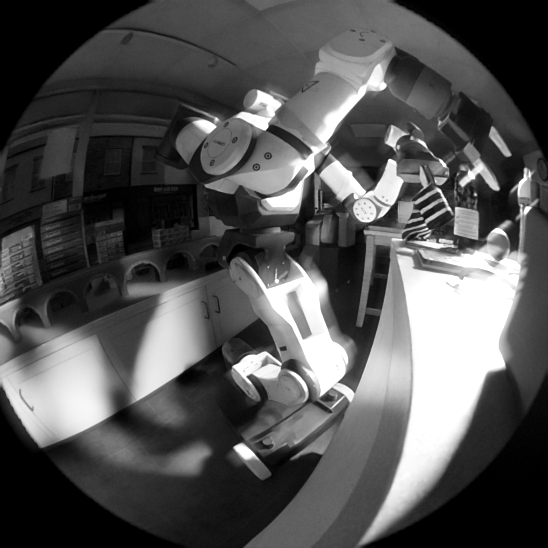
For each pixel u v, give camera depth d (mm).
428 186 233
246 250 579
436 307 84
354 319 1697
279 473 466
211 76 1090
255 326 1687
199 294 1097
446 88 70
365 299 1487
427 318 76
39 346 265
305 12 288
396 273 184
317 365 437
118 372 635
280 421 627
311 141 181
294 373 433
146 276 1116
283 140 181
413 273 143
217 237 1337
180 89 1178
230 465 499
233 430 673
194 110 286
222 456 545
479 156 98
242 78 1209
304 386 408
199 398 897
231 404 726
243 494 344
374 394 108
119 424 544
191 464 464
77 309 605
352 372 1069
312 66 992
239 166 189
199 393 935
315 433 553
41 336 317
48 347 309
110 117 788
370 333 1454
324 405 666
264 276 525
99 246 936
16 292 224
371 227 1312
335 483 53
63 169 627
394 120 1742
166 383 934
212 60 767
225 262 656
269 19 388
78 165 718
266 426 612
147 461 395
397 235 1201
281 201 460
